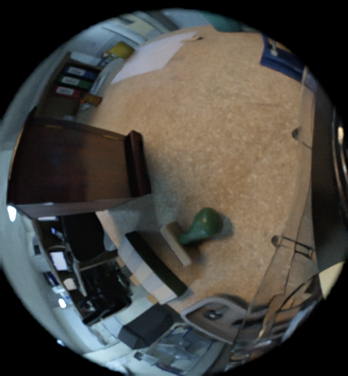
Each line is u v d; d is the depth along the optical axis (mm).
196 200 134
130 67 223
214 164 121
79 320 1597
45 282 2514
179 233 133
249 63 72
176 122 144
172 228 132
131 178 164
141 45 214
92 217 570
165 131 154
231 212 113
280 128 77
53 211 106
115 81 266
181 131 141
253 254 98
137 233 188
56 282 3329
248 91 88
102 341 1324
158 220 165
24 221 2221
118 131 222
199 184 132
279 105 70
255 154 97
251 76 79
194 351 627
